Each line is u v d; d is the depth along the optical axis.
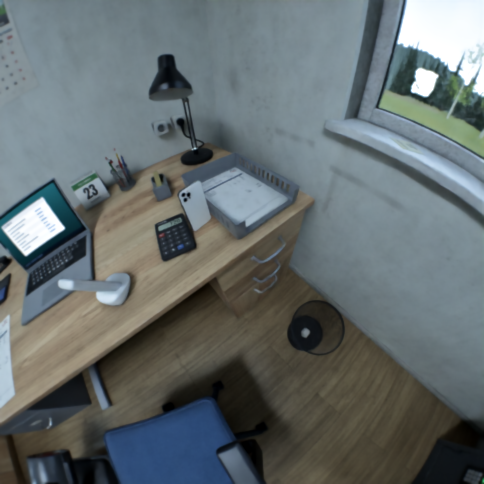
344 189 0.565
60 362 0.235
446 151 0.324
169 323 0.966
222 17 0.424
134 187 0.658
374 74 0.355
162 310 0.349
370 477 0.368
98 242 0.468
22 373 0.186
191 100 0.715
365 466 0.417
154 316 0.340
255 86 0.571
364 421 0.581
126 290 0.351
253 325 0.972
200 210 0.462
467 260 0.314
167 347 0.872
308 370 0.797
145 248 0.453
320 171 0.603
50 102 0.324
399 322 0.638
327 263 0.867
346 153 0.483
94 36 0.284
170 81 0.341
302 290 1.106
